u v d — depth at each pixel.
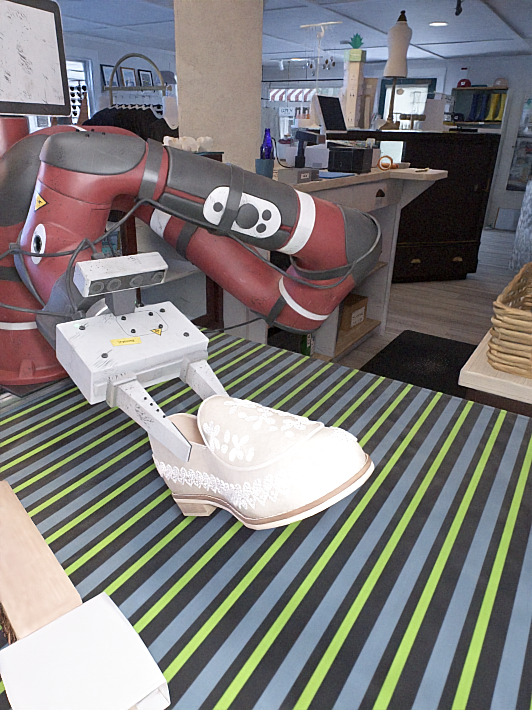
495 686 0.418
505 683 0.421
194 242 0.859
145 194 0.586
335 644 0.449
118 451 0.704
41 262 0.571
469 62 7.114
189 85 2.040
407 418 0.805
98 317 0.527
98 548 0.543
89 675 0.332
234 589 0.500
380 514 0.602
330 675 0.423
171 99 3.752
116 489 0.631
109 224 1.684
